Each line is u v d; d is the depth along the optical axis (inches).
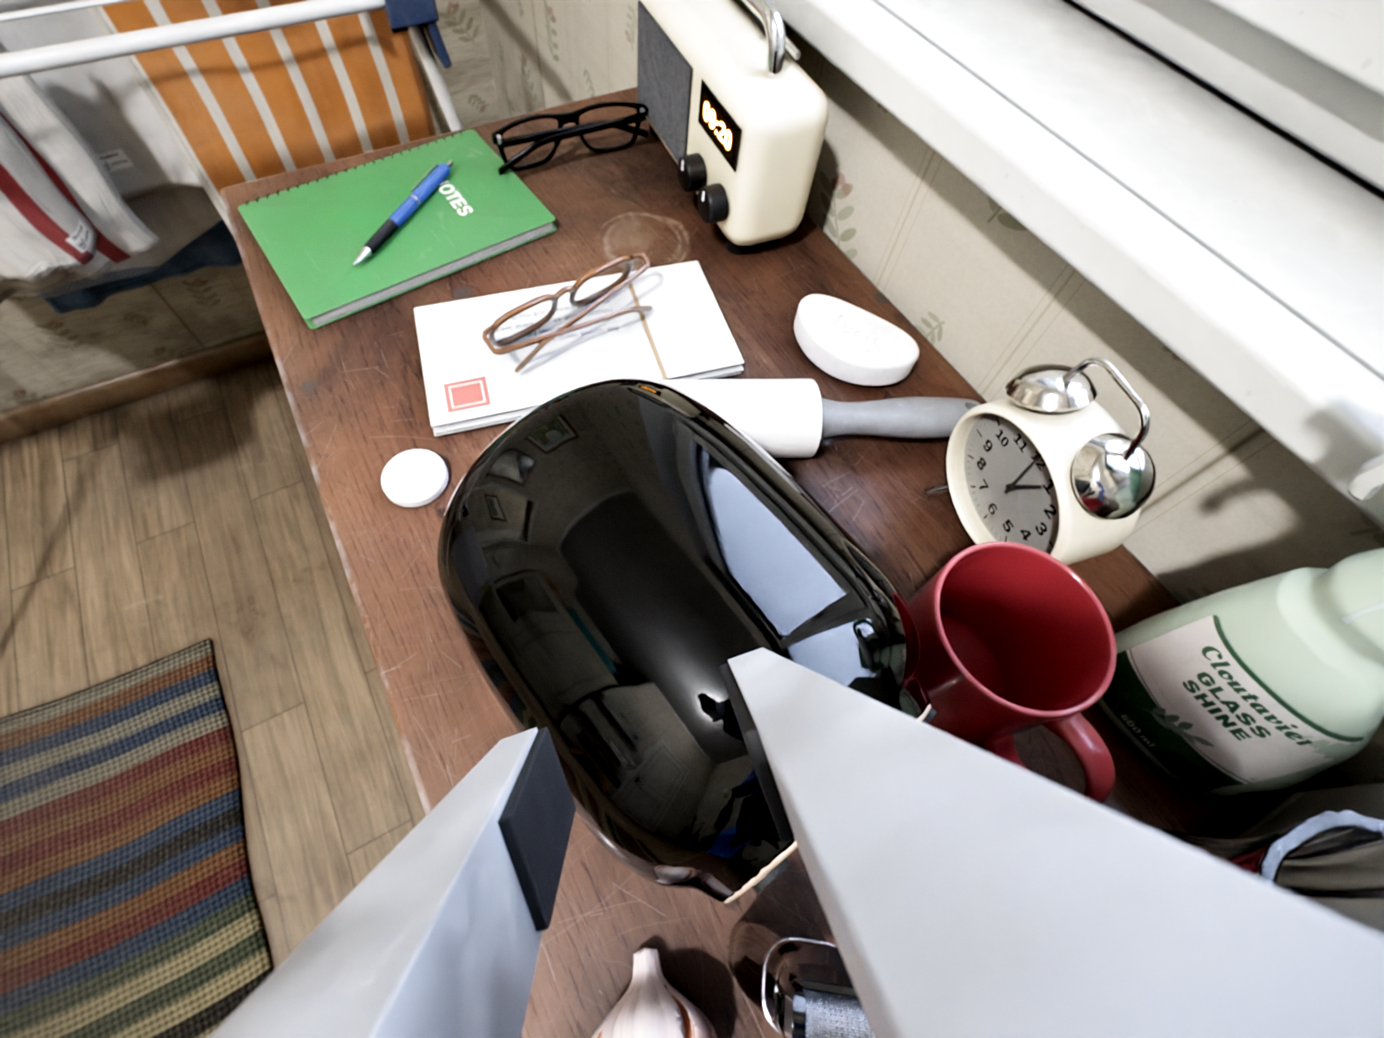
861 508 16.69
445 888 2.73
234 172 31.50
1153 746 13.45
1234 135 14.95
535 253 20.79
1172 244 12.83
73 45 21.98
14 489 52.43
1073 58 16.34
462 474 16.55
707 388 15.83
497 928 3.01
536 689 9.00
